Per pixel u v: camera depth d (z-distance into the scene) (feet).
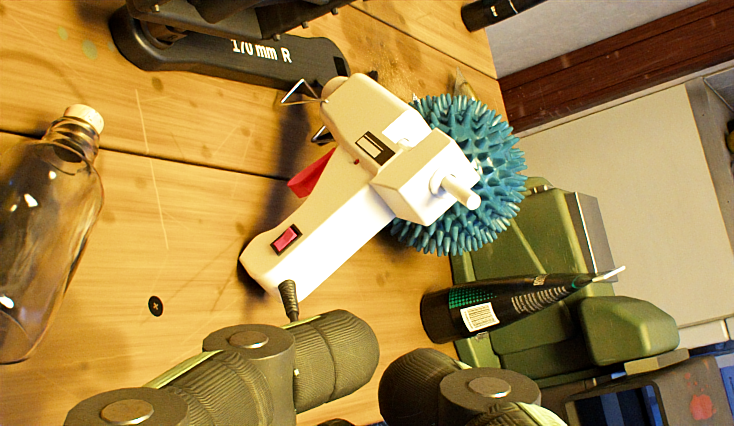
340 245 1.452
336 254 1.456
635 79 6.912
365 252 1.861
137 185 1.332
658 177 7.348
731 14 6.587
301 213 1.471
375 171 1.430
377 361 0.763
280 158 1.684
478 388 0.729
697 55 6.685
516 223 2.179
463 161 1.399
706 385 2.140
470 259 2.205
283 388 0.694
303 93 1.808
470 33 2.797
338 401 1.629
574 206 2.132
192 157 1.462
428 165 1.374
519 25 6.333
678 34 6.755
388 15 2.292
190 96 1.501
